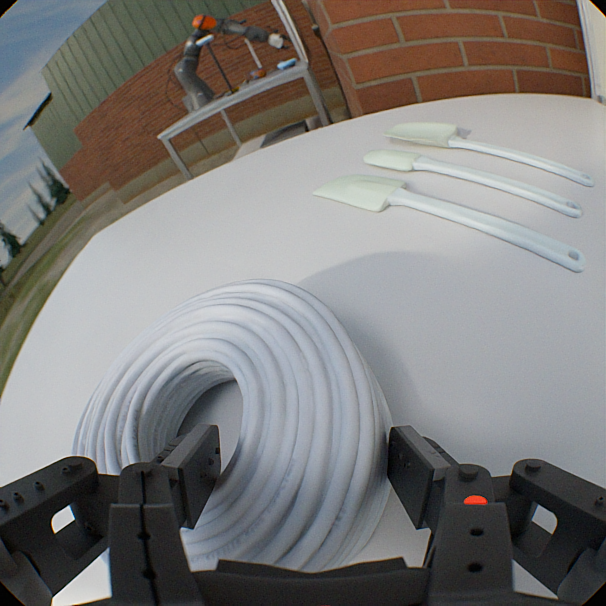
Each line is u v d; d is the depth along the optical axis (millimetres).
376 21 359
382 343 164
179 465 66
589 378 97
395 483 88
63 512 148
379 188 252
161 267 338
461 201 217
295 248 255
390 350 160
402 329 165
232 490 85
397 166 272
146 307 291
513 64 357
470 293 162
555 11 195
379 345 164
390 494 110
